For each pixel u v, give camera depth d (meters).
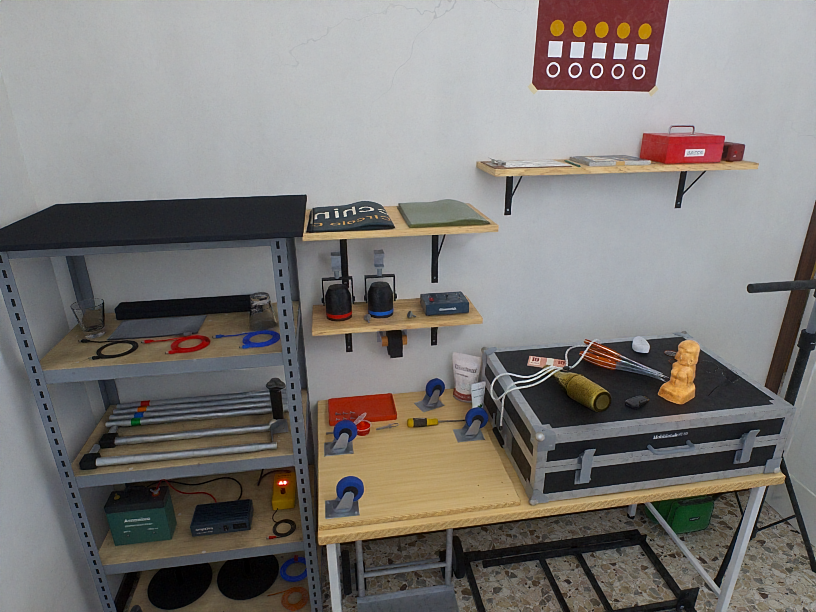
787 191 2.041
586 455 1.447
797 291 2.208
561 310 2.074
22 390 1.497
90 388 1.883
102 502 1.946
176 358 1.469
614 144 1.860
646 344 1.861
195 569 2.063
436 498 1.508
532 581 2.140
